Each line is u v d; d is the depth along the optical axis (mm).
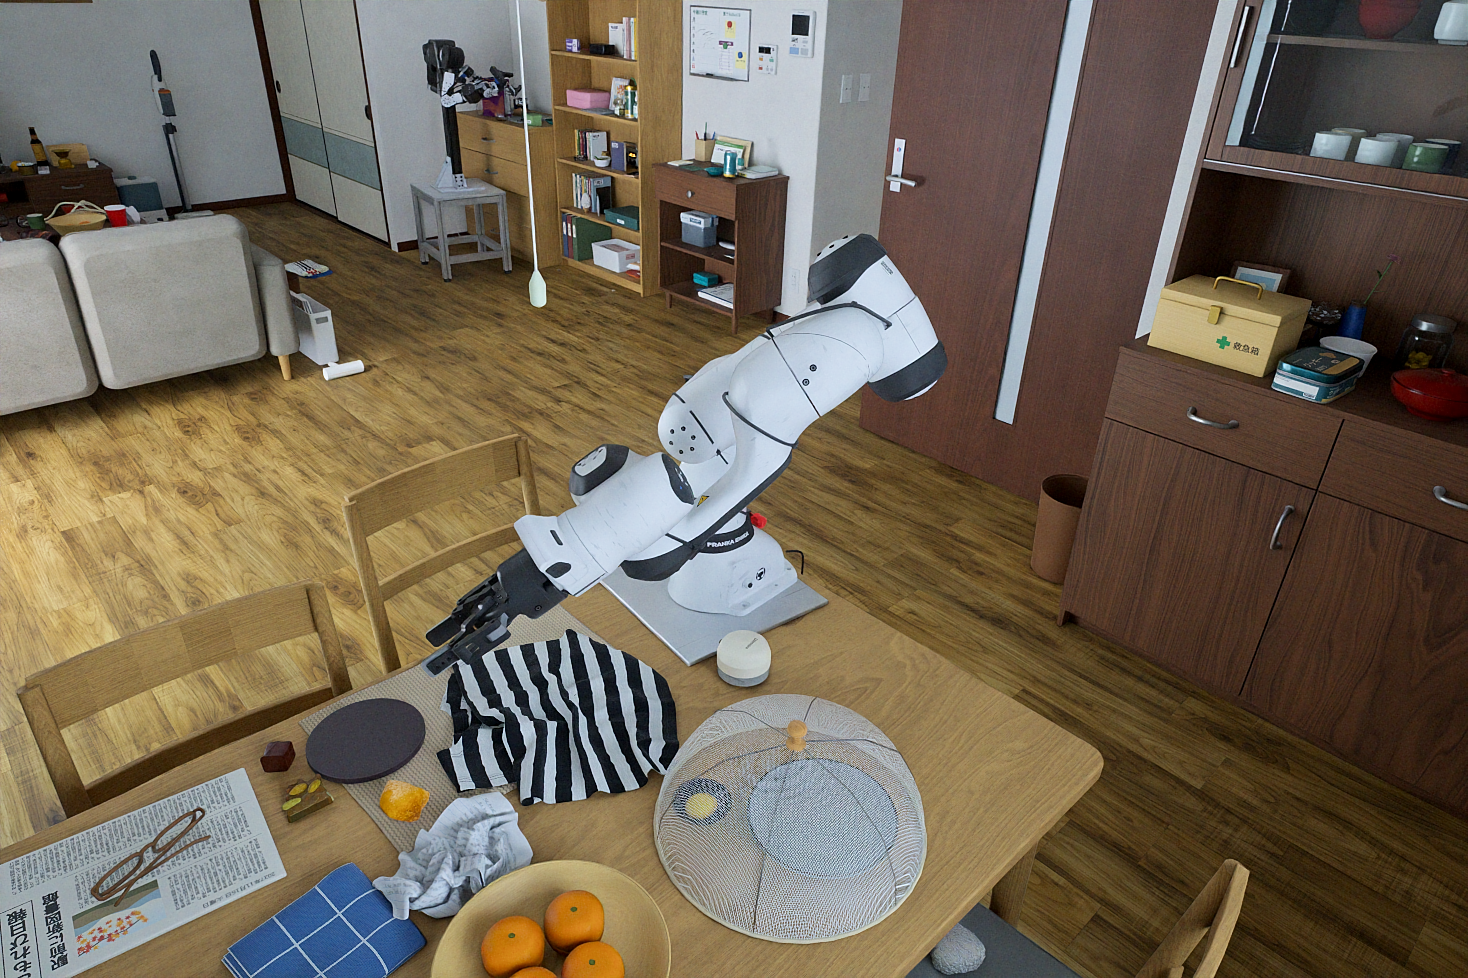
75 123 5969
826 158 4440
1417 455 1891
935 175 3184
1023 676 2488
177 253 3496
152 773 1378
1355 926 1854
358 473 3356
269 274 3806
